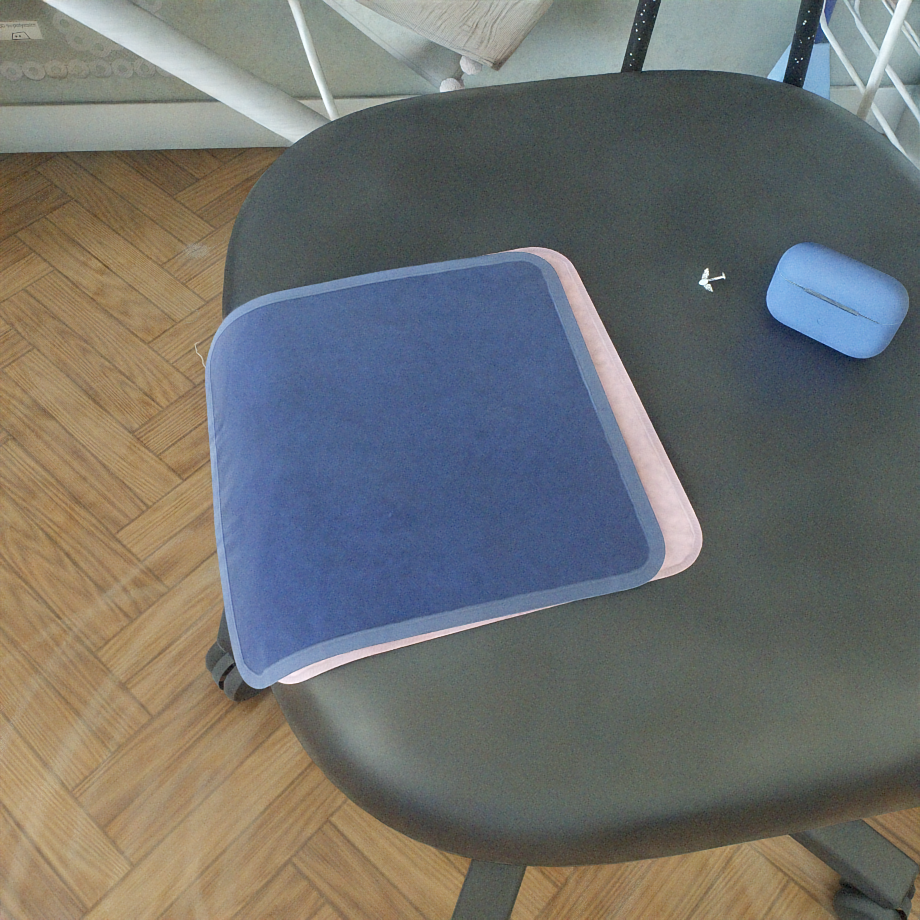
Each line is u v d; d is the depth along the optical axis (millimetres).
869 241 501
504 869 672
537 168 531
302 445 426
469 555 392
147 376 1049
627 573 388
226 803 796
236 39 1148
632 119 558
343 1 1039
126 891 757
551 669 369
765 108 567
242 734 828
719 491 413
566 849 357
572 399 438
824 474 419
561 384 443
